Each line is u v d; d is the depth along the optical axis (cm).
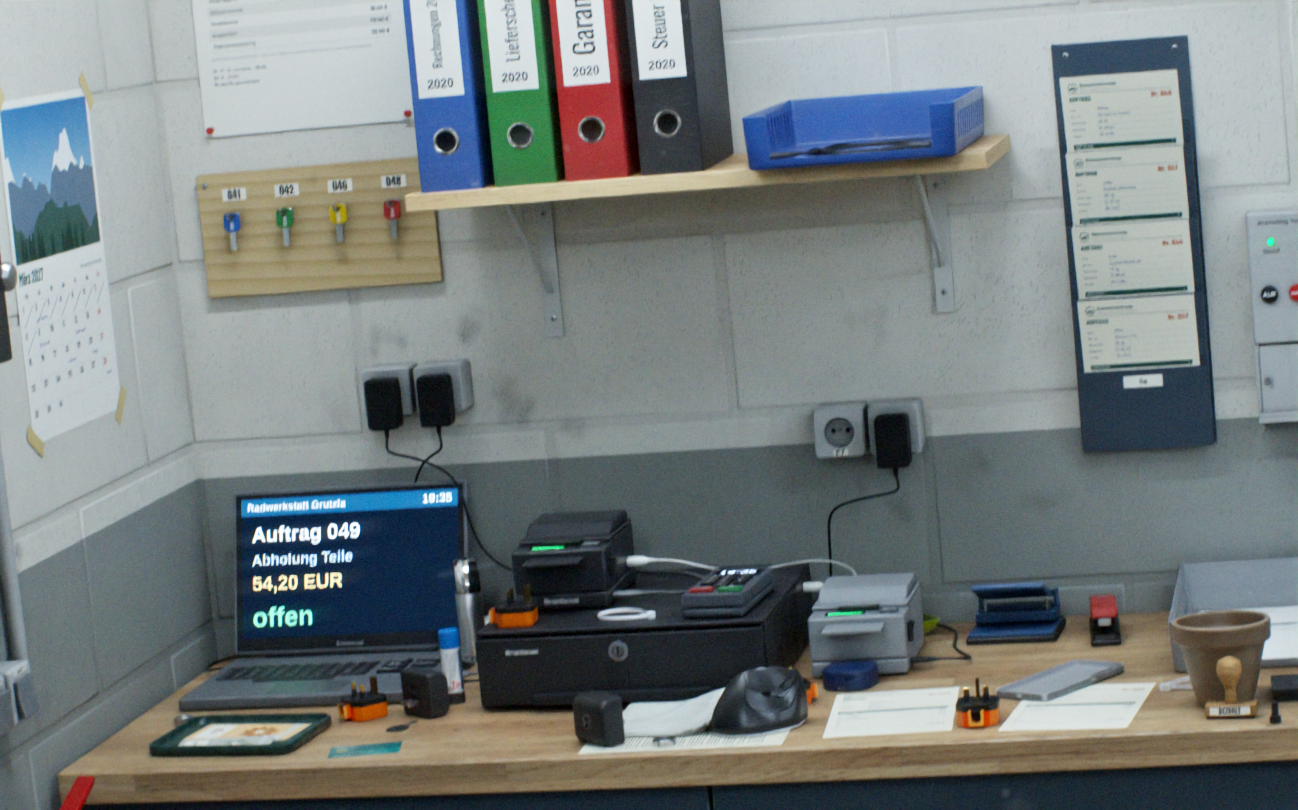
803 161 385.7
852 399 424.9
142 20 433.3
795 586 413.4
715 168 397.5
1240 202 410.9
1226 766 360.7
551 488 435.0
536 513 435.8
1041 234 416.6
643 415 430.9
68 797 369.9
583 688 395.4
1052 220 416.0
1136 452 418.7
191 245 439.3
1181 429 414.1
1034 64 413.3
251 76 433.5
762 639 390.1
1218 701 363.0
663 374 429.3
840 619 398.7
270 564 436.1
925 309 421.1
